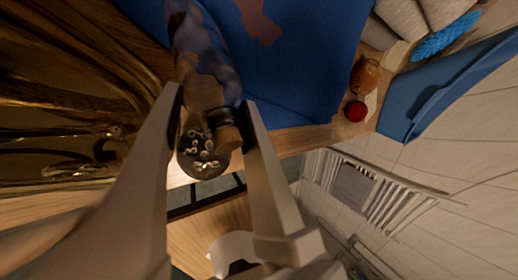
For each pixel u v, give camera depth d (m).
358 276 1.114
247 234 0.379
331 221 1.454
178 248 0.286
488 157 0.532
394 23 0.210
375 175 0.826
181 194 1.107
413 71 0.388
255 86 0.188
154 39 0.115
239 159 0.247
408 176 0.704
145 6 0.107
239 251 0.313
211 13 0.123
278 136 0.269
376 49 0.294
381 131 0.509
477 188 0.562
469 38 0.491
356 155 1.028
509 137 0.508
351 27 0.181
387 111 0.462
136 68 0.108
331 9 0.174
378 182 0.889
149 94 0.115
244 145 0.066
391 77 0.420
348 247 1.174
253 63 0.168
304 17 0.166
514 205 0.538
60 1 0.093
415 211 0.651
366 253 1.068
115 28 0.109
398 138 0.448
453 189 0.596
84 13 0.104
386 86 0.430
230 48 0.146
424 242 0.722
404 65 0.428
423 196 0.669
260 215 0.053
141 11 0.107
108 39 0.100
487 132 0.522
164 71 0.132
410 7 0.197
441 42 0.367
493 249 0.596
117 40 0.104
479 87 0.517
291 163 1.667
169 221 0.251
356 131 0.436
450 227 0.638
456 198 0.599
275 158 0.057
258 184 0.056
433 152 0.605
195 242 0.307
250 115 0.066
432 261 0.728
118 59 0.102
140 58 0.113
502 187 0.537
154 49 0.121
